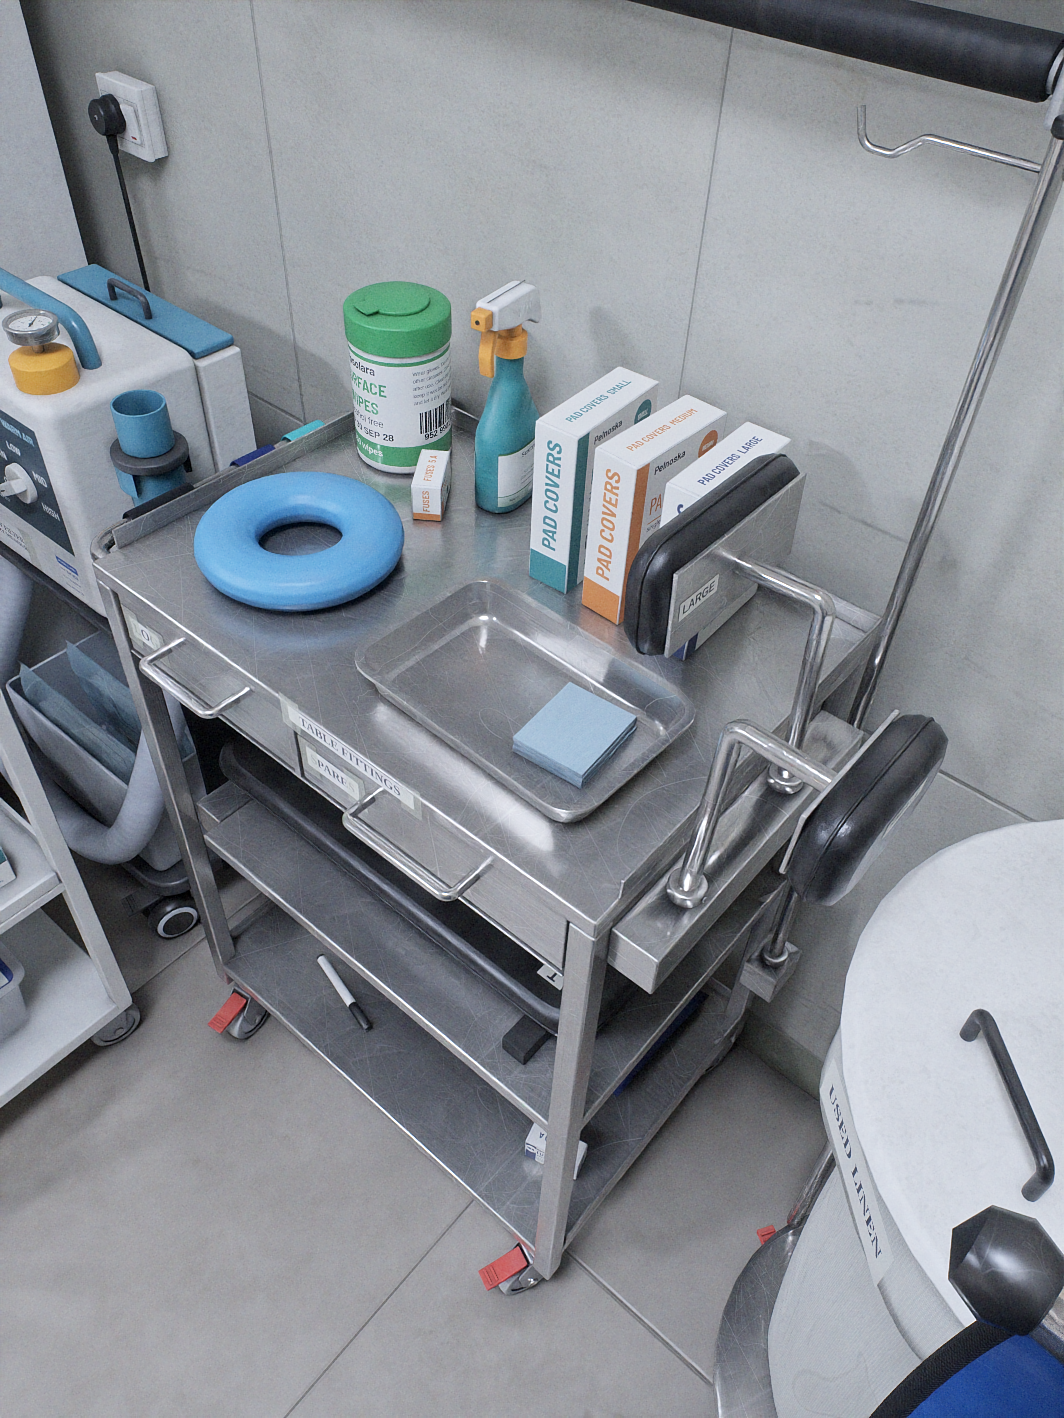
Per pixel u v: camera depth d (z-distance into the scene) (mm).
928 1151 667
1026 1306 219
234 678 989
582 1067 953
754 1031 1619
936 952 765
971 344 876
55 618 1803
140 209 1534
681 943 825
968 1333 317
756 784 926
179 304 1596
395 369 1097
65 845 1299
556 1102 1009
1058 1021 724
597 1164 1360
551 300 1134
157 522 1094
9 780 1701
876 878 1274
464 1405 1322
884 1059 709
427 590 1050
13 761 1178
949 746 1103
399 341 1075
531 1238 1296
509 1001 1102
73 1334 1359
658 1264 1442
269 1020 1662
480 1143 1372
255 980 1519
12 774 1194
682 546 767
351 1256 1433
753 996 1482
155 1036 1637
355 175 1225
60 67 1480
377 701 941
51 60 1485
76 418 1201
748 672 987
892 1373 827
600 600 1023
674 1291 1420
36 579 1444
